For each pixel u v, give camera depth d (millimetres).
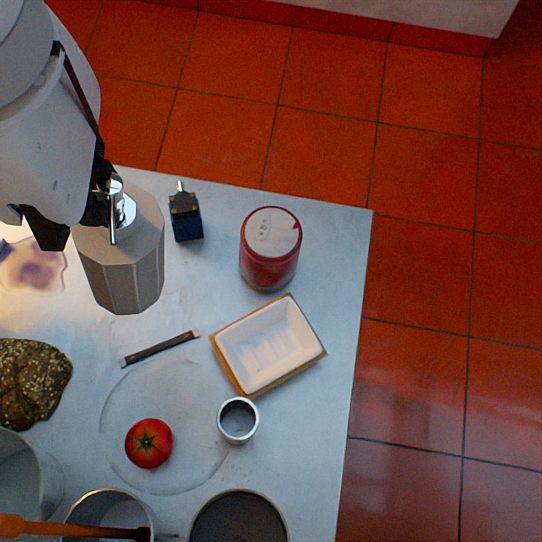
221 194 895
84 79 349
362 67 2053
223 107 1972
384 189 1886
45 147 301
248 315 791
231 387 793
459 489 1574
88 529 615
